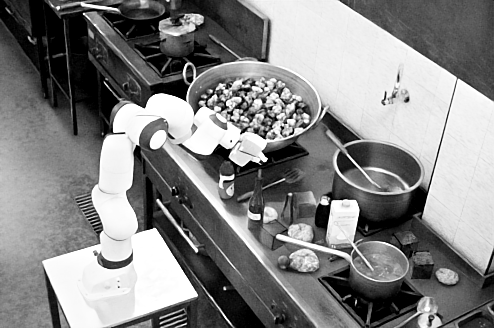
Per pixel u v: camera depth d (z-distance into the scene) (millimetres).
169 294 2737
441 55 1650
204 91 3566
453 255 2951
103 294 2705
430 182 2993
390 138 3382
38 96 5295
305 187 3311
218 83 3624
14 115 5084
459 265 2935
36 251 4037
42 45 5042
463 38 1579
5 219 4229
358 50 3409
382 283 2655
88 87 4915
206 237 3396
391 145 3236
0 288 3804
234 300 3609
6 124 4991
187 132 2615
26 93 5318
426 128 3152
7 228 4170
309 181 3348
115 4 4531
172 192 3481
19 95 5291
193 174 3340
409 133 3258
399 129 3310
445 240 3010
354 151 3257
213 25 4396
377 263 2801
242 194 3246
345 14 3419
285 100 3531
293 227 3047
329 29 3557
